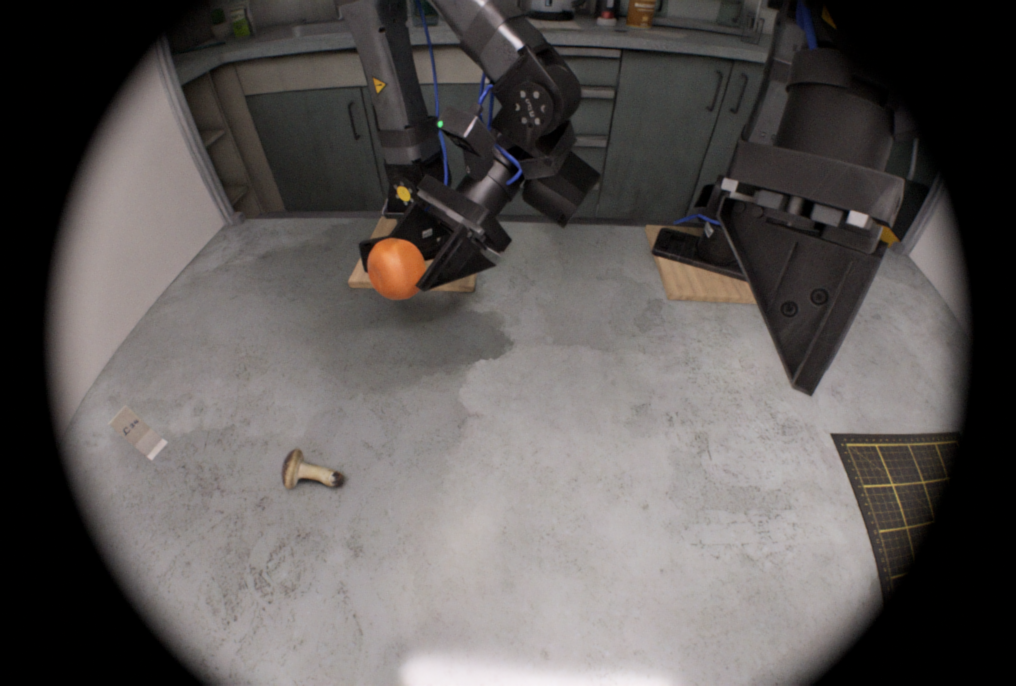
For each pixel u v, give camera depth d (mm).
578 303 558
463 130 358
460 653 287
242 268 613
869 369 477
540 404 444
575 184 413
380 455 401
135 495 358
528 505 368
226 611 296
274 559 329
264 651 279
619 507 367
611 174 1612
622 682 272
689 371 477
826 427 421
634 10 1301
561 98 355
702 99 1374
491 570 330
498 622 302
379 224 673
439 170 523
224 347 499
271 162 1595
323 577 322
